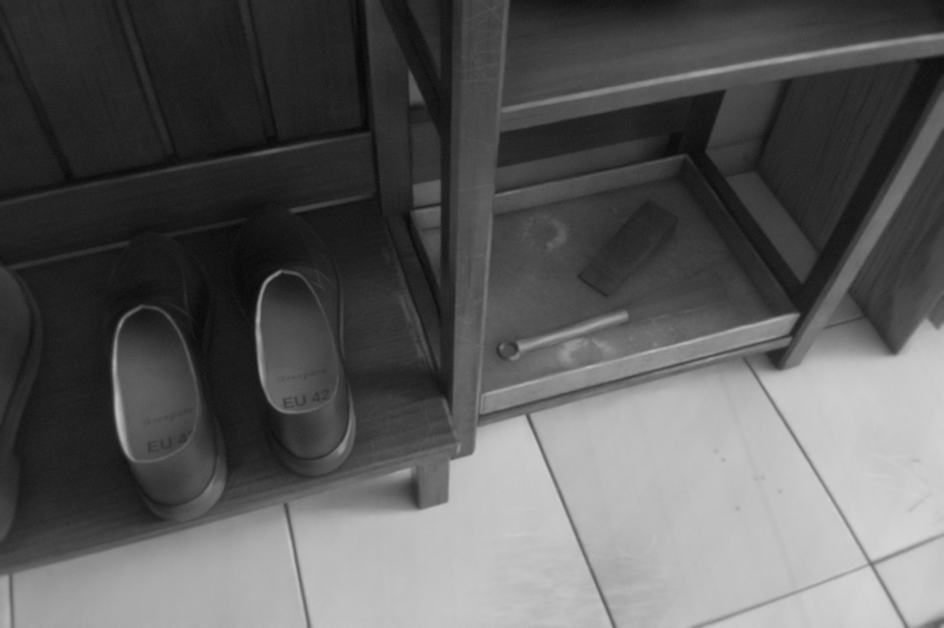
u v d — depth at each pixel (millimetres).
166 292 688
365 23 683
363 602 704
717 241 891
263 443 661
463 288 576
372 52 706
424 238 882
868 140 843
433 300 798
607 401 836
